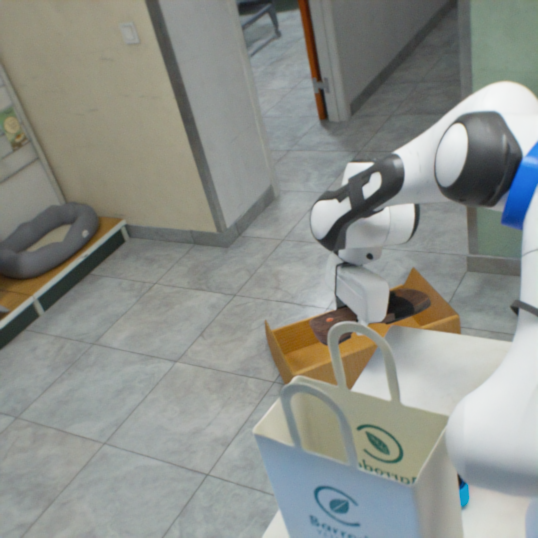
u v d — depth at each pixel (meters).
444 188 0.810
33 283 3.630
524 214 0.746
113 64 3.368
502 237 2.933
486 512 1.068
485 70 2.551
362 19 4.695
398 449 0.969
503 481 0.700
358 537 0.942
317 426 1.046
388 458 0.995
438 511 0.893
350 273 1.331
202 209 3.686
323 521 0.968
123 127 3.594
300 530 1.024
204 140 3.474
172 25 3.170
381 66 5.051
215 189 3.604
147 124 3.500
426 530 0.866
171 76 3.241
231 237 3.773
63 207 3.969
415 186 0.987
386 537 0.901
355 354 2.395
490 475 0.703
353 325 0.860
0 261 3.634
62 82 3.607
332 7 4.317
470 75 2.584
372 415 0.953
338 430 1.020
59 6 3.314
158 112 3.416
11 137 3.698
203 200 3.641
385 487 0.831
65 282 3.745
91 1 3.206
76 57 3.456
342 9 4.449
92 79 3.494
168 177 3.661
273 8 6.416
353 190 1.064
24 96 3.812
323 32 4.403
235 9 3.517
